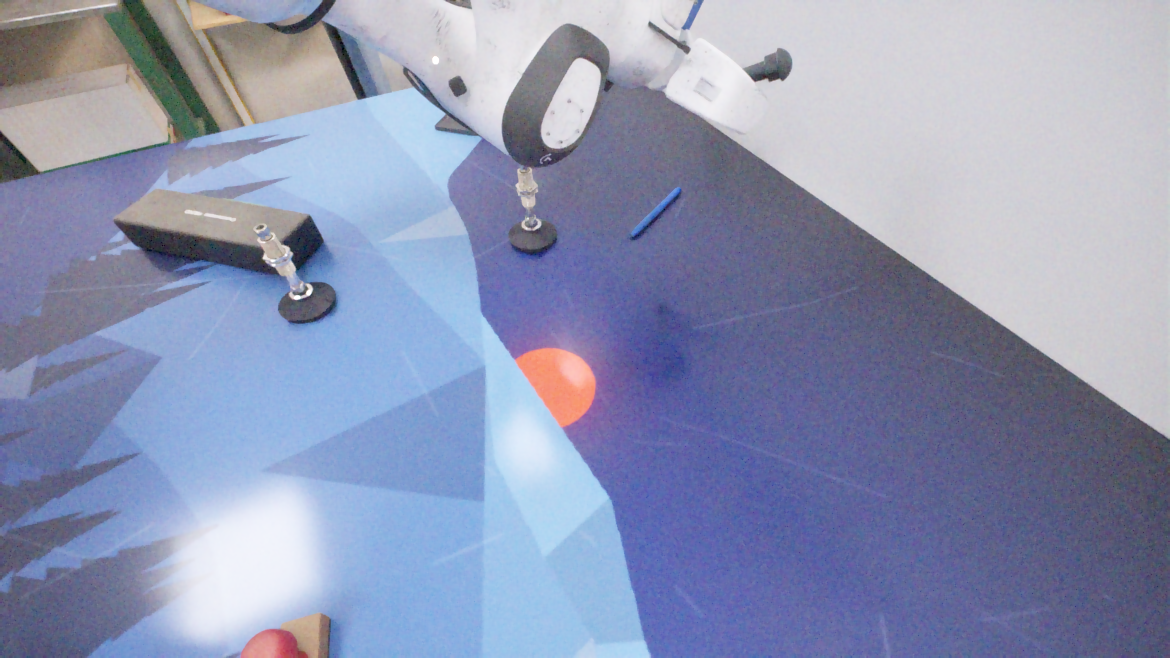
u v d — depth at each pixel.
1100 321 0.503
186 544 0.440
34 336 0.602
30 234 0.731
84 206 0.775
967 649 0.380
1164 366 0.472
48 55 1.793
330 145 0.882
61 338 0.599
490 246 0.696
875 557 0.424
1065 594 0.403
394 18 0.389
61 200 0.786
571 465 0.483
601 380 0.547
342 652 0.386
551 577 0.418
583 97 0.394
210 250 0.660
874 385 0.536
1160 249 0.444
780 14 0.695
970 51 0.514
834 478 0.470
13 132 1.629
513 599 0.408
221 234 0.644
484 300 0.629
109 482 0.479
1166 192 0.428
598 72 0.390
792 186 0.778
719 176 0.799
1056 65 0.459
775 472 0.475
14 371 0.568
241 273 0.669
